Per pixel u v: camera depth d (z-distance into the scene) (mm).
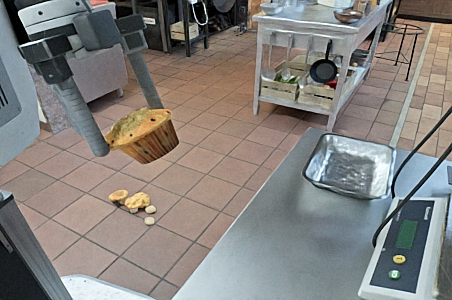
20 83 523
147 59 4008
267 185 759
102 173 2154
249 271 571
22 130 534
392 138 2475
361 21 2141
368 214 680
